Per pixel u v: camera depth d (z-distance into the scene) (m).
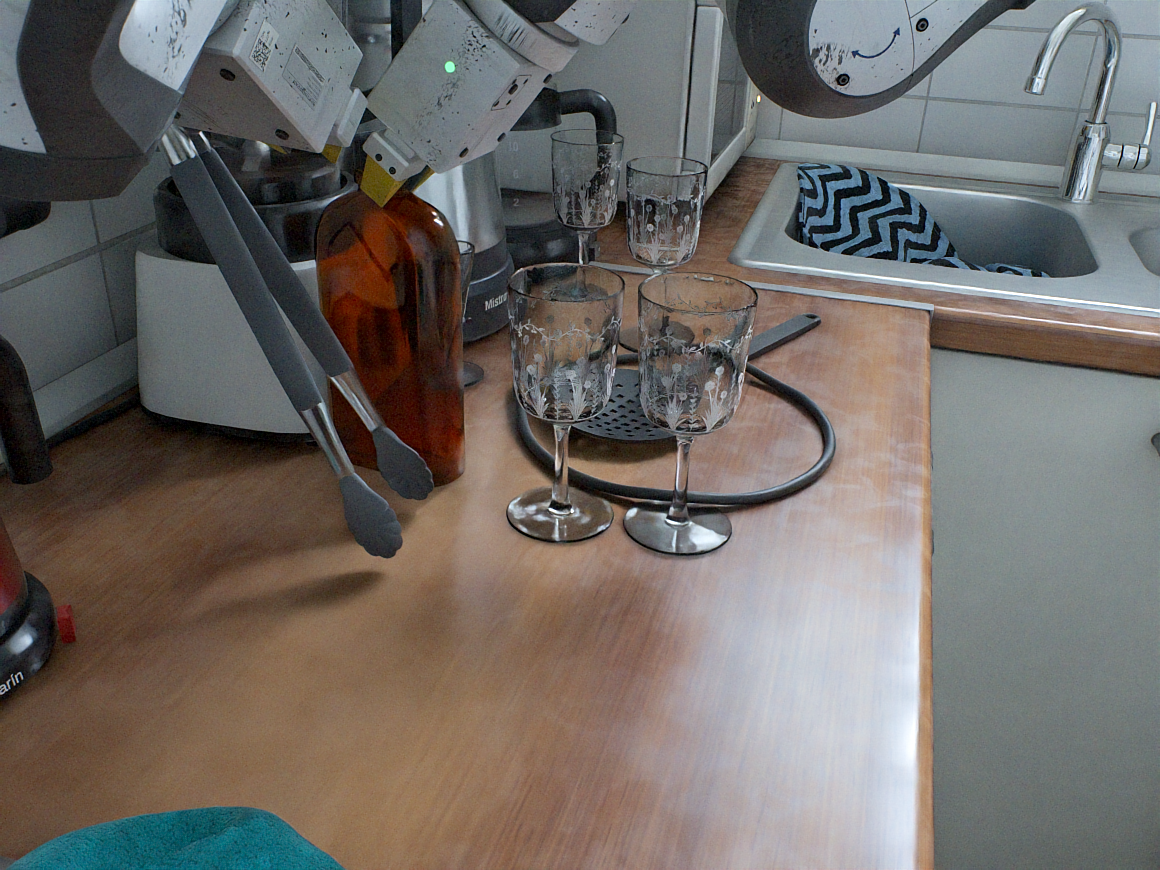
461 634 0.530
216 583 0.561
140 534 0.600
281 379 0.544
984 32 1.400
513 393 0.764
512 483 0.667
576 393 0.564
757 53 0.457
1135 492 1.028
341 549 0.594
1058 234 1.333
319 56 0.446
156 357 0.689
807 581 0.582
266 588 0.559
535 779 0.445
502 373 0.818
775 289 1.013
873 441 0.736
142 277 0.675
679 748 0.464
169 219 0.657
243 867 0.295
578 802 0.435
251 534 0.604
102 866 0.297
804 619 0.551
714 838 0.420
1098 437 1.015
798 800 0.440
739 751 0.464
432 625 0.535
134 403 0.743
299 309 0.567
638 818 0.428
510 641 0.526
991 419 1.038
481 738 0.465
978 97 1.438
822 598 0.568
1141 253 1.268
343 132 0.475
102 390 0.749
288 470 0.671
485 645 0.523
